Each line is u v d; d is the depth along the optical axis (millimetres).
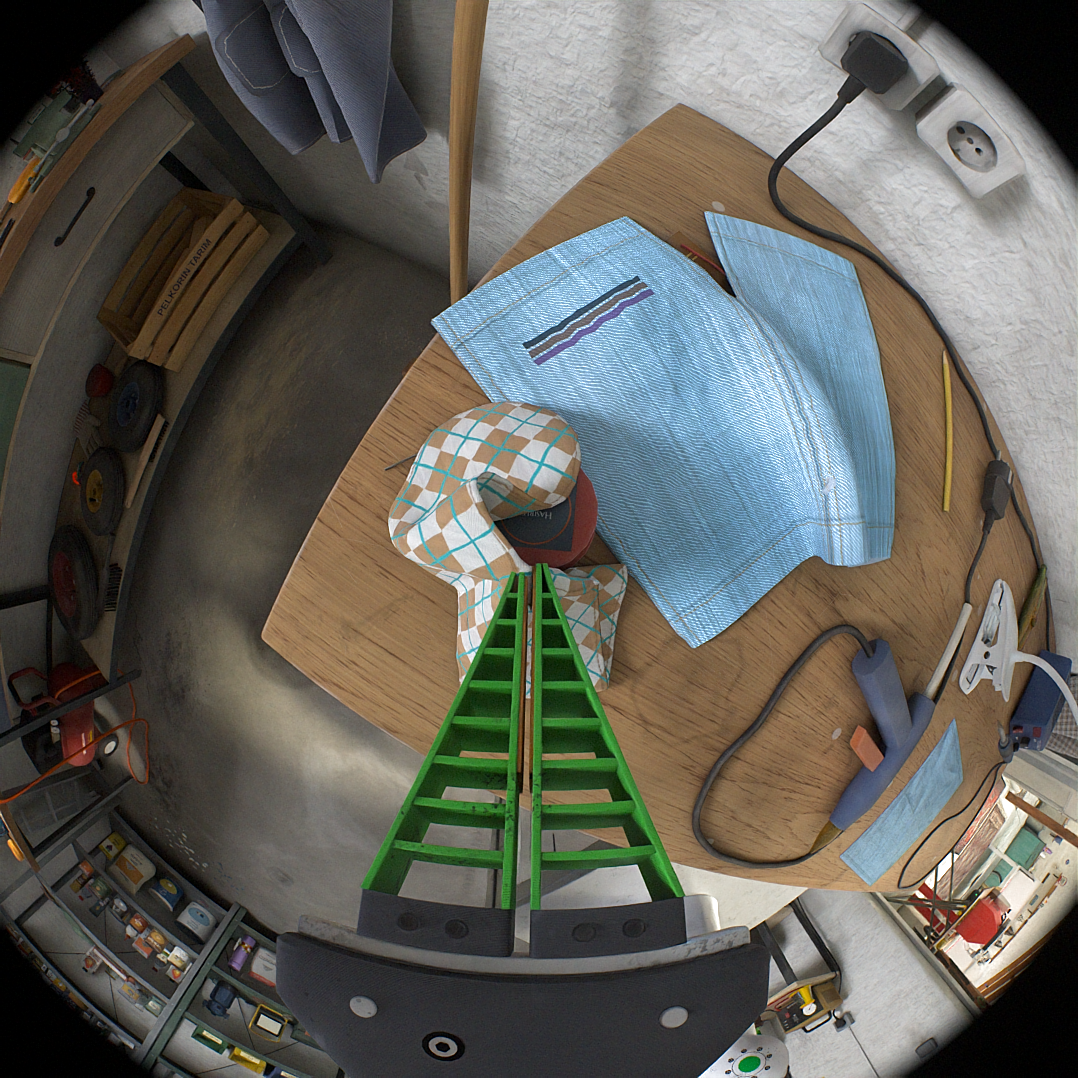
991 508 202
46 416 576
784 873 244
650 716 226
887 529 217
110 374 706
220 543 967
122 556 775
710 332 190
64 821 685
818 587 222
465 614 204
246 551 970
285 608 218
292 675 997
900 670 230
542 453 179
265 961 892
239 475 955
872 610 225
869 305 208
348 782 1025
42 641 783
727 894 419
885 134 96
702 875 412
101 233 253
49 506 721
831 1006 345
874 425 212
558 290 201
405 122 316
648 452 212
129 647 987
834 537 177
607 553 218
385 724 224
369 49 157
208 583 975
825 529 184
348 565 217
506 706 115
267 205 861
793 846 241
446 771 93
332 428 952
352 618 219
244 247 673
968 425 216
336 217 810
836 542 176
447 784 100
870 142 115
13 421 255
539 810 79
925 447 217
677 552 214
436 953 53
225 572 973
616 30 135
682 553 214
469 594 203
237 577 975
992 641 234
